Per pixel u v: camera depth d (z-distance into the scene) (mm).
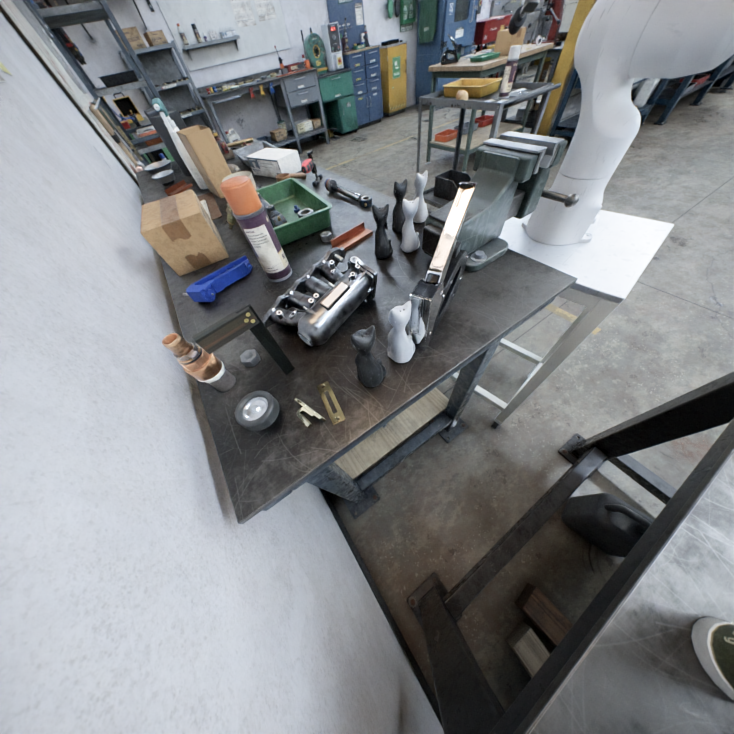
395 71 4684
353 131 4848
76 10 1574
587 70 449
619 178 2487
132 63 2161
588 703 198
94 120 1300
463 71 2458
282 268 575
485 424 1233
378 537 1020
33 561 163
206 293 556
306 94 3924
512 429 1203
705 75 3154
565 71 2697
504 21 4888
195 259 654
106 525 217
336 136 4789
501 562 805
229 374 418
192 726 187
